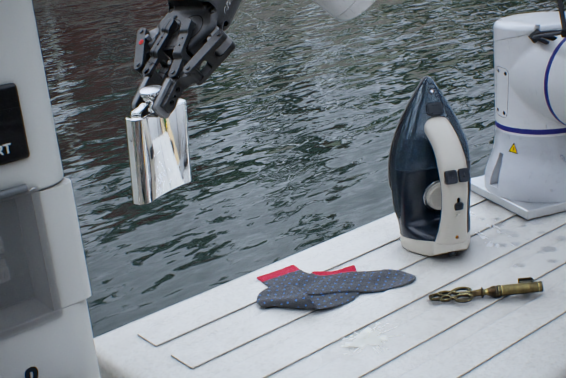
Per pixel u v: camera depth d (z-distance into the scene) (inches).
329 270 51.54
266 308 47.59
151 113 35.74
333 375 40.07
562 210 56.18
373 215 172.55
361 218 171.63
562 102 51.75
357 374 39.95
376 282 48.96
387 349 41.84
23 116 31.31
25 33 30.86
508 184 57.33
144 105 35.87
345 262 52.33
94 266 161.75
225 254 160.98
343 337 43.57
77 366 34.60
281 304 46.95
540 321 42.95
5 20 30.27
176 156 37.66
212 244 166.36
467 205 52.68
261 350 43.21
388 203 178.22
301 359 41.98
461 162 48.39
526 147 56.42
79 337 34.46
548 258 49.82
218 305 48.26
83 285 34.11
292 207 181.68
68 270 33.58
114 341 45.68
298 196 187.94
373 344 42.43
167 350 44.17
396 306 46.02
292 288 48.82
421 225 51.90
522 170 56.67
